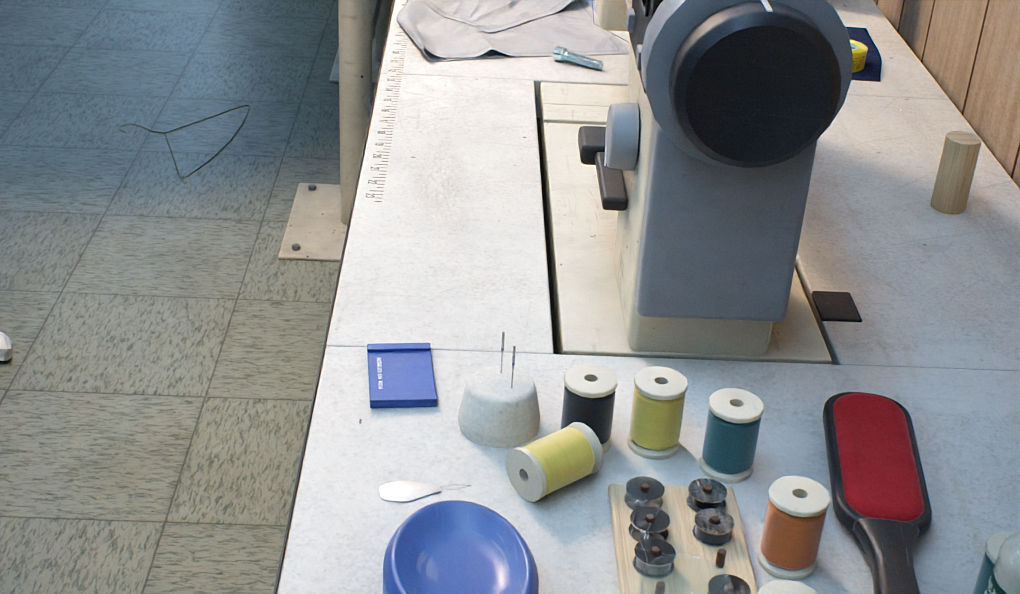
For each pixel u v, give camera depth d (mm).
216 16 3683
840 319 934
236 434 2047
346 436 787
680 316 843
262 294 2411
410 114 1210
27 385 2127
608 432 783
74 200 2688
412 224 1025
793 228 812
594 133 977
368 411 810
